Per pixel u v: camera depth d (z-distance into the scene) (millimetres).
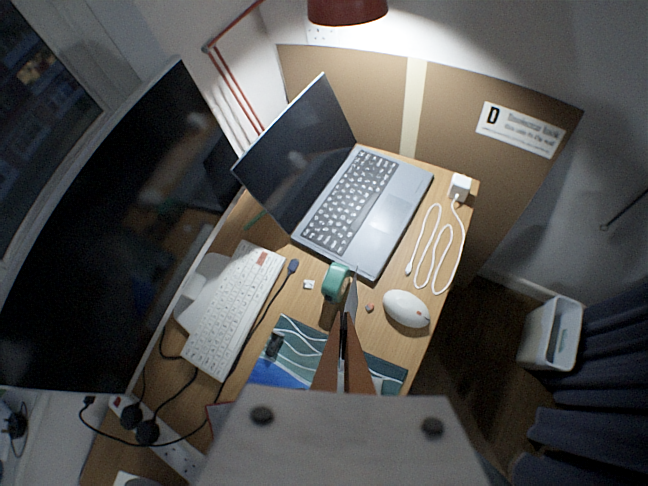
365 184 666
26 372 261
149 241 418
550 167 579
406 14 460
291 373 542
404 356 523
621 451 446
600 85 359
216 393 552
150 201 394
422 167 678
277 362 555
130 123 312
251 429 64
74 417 495
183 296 637
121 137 309
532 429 922
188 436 504
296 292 610
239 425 65
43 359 286
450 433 64
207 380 565
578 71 367
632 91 320
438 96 599
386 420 70
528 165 614
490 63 467
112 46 444
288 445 60
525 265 1030
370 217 631
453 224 607
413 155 795
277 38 646
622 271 714
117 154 314
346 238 620
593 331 908
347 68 648
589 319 976
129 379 457
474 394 1076
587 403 742
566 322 949
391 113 709
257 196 542
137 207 376
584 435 640
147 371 594
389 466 54
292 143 562
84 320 342
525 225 839
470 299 1237
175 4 394
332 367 128
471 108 580
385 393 499
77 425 505
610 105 375
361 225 627
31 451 368
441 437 63
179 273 508
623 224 577
